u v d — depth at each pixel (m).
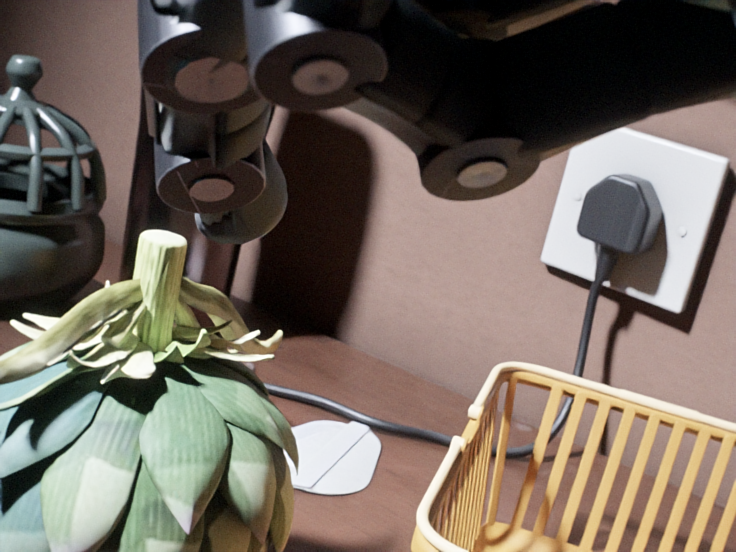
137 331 0.289
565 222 0.546
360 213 0.623
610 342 0.550
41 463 0.262
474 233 0.584
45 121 0.454
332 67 0.095
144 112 0.539
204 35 0.114
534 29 0.114
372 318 0.629
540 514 0.420
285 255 0.657
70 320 0.265
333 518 0.422
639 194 0.495
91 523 0.255
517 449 0.514
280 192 0.161
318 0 0.090
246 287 0.678
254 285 0.674
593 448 0.412
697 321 0.523
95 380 0.275
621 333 0.546
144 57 0.117
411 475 0.476
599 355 0.554
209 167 0.142
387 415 0.537
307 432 0.494
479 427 0.355
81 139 0.468
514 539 0.422
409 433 0.511
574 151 0.538
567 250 0.547
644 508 0.494
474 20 0.122
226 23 0.113
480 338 0.591
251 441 0.287
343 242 0.632
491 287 0.583
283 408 0.516
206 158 0.140
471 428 0.350
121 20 0.707
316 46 0.093
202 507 0.265
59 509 0.255
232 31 0.114
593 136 0.112
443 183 0.119
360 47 0.094
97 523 0.255
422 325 0.611
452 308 0.598
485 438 0.377
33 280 0.445
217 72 0.120
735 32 0.104
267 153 0.155
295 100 0.100
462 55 0.107
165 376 0.284
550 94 0.110
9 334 0.439
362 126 0.614
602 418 0.410
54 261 0.450
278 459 0.300
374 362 0.608
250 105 0.131
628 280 0.529
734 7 0.076
